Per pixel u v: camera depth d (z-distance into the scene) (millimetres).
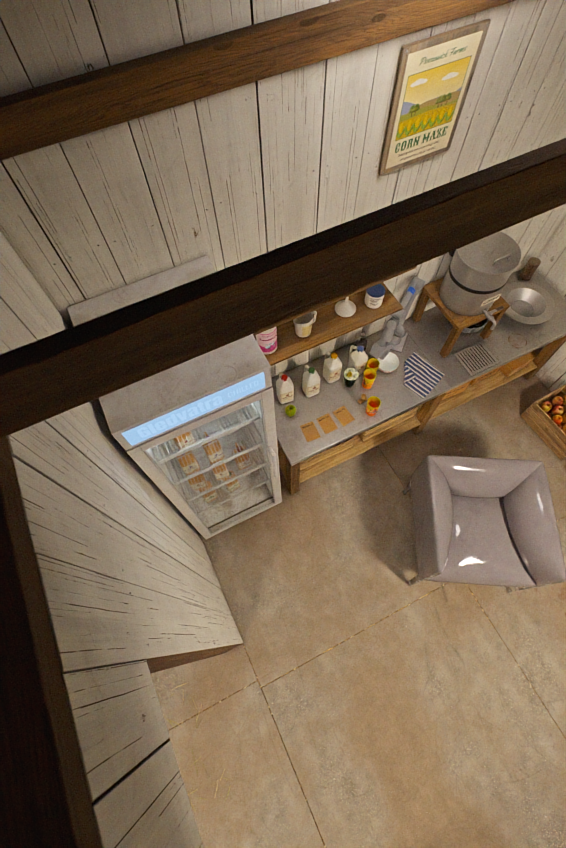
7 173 1297
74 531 912
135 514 1515
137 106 1259
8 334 1054
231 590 3104
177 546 2072
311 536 3249
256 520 3314
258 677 2866
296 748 2695
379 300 2471
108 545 1088
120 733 720
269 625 2998
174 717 2786
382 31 1394
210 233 1787
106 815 584
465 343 3042
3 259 1299
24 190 1350
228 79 1308
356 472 3453
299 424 2814
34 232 1471
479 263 2432
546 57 1821
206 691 2842
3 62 1092
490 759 2639
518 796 2560
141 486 1845
